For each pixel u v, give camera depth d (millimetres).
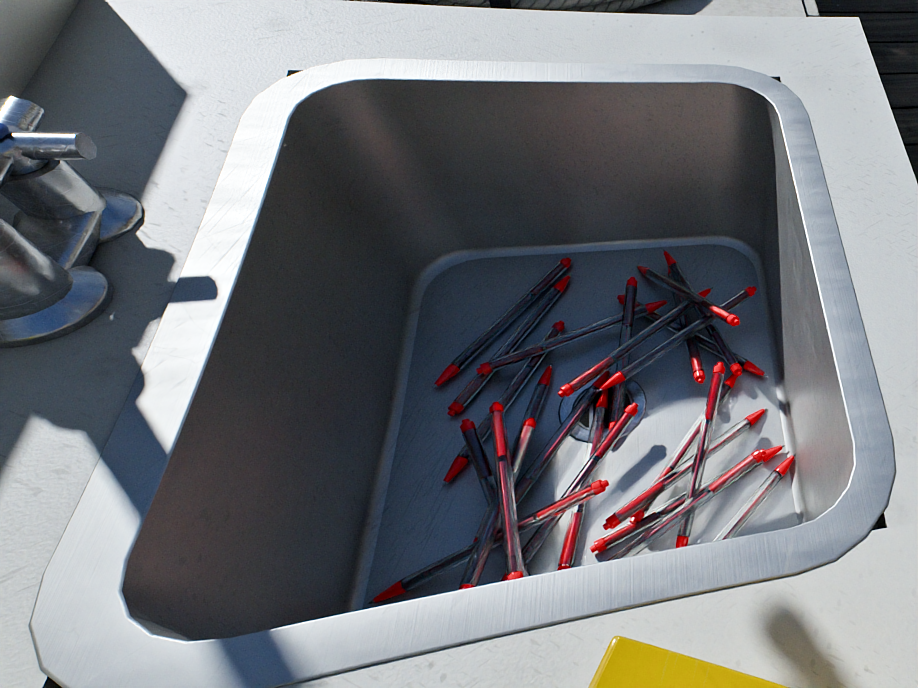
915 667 331
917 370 425
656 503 517
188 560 350
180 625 333
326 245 488
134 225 416
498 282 610
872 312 446
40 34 478
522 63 536
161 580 335
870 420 400
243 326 403
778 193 564
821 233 478
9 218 410
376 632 314
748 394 577
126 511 332
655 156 592
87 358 371
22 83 460
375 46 526
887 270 468
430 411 537
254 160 451
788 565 348
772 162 578
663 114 566
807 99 561
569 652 318
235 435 386
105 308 387
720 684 167
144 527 331
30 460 342
